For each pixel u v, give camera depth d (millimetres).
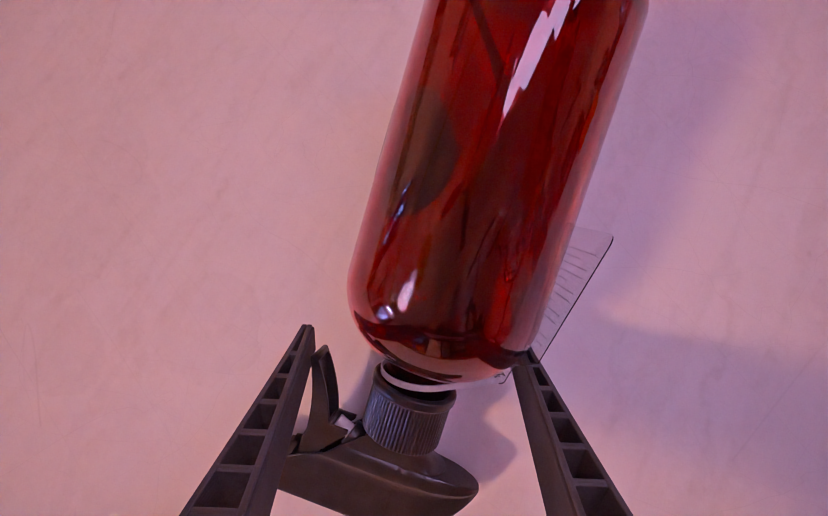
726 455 176
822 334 185
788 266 192
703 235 197
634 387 184
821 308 188
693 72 216
